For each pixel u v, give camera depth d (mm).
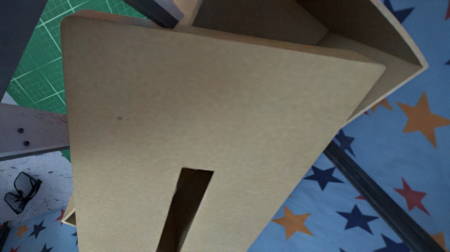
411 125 253
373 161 334
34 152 113
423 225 286
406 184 289
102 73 101
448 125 216
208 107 109
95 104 110
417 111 241
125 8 328
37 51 362
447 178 235
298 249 346
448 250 264
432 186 255
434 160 242
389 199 323
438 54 203
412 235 288
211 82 102
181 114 112
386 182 323
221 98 106
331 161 410
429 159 247
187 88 104
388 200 323
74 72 101
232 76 100
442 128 222
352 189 369
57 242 567
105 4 323
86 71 100
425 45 210
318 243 340
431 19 198
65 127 133
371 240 317
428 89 222
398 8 222
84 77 102
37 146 112
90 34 91
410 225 297
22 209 587
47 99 419
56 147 123
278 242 363
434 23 197
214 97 106
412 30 217
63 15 330
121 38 92
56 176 565
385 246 307
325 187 388
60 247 552
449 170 230
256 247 372
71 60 98
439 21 193
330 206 366
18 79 392
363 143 341
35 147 110
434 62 208
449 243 259
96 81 103
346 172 375
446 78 203
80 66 99
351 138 364
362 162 359
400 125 267
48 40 352
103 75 101
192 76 100
